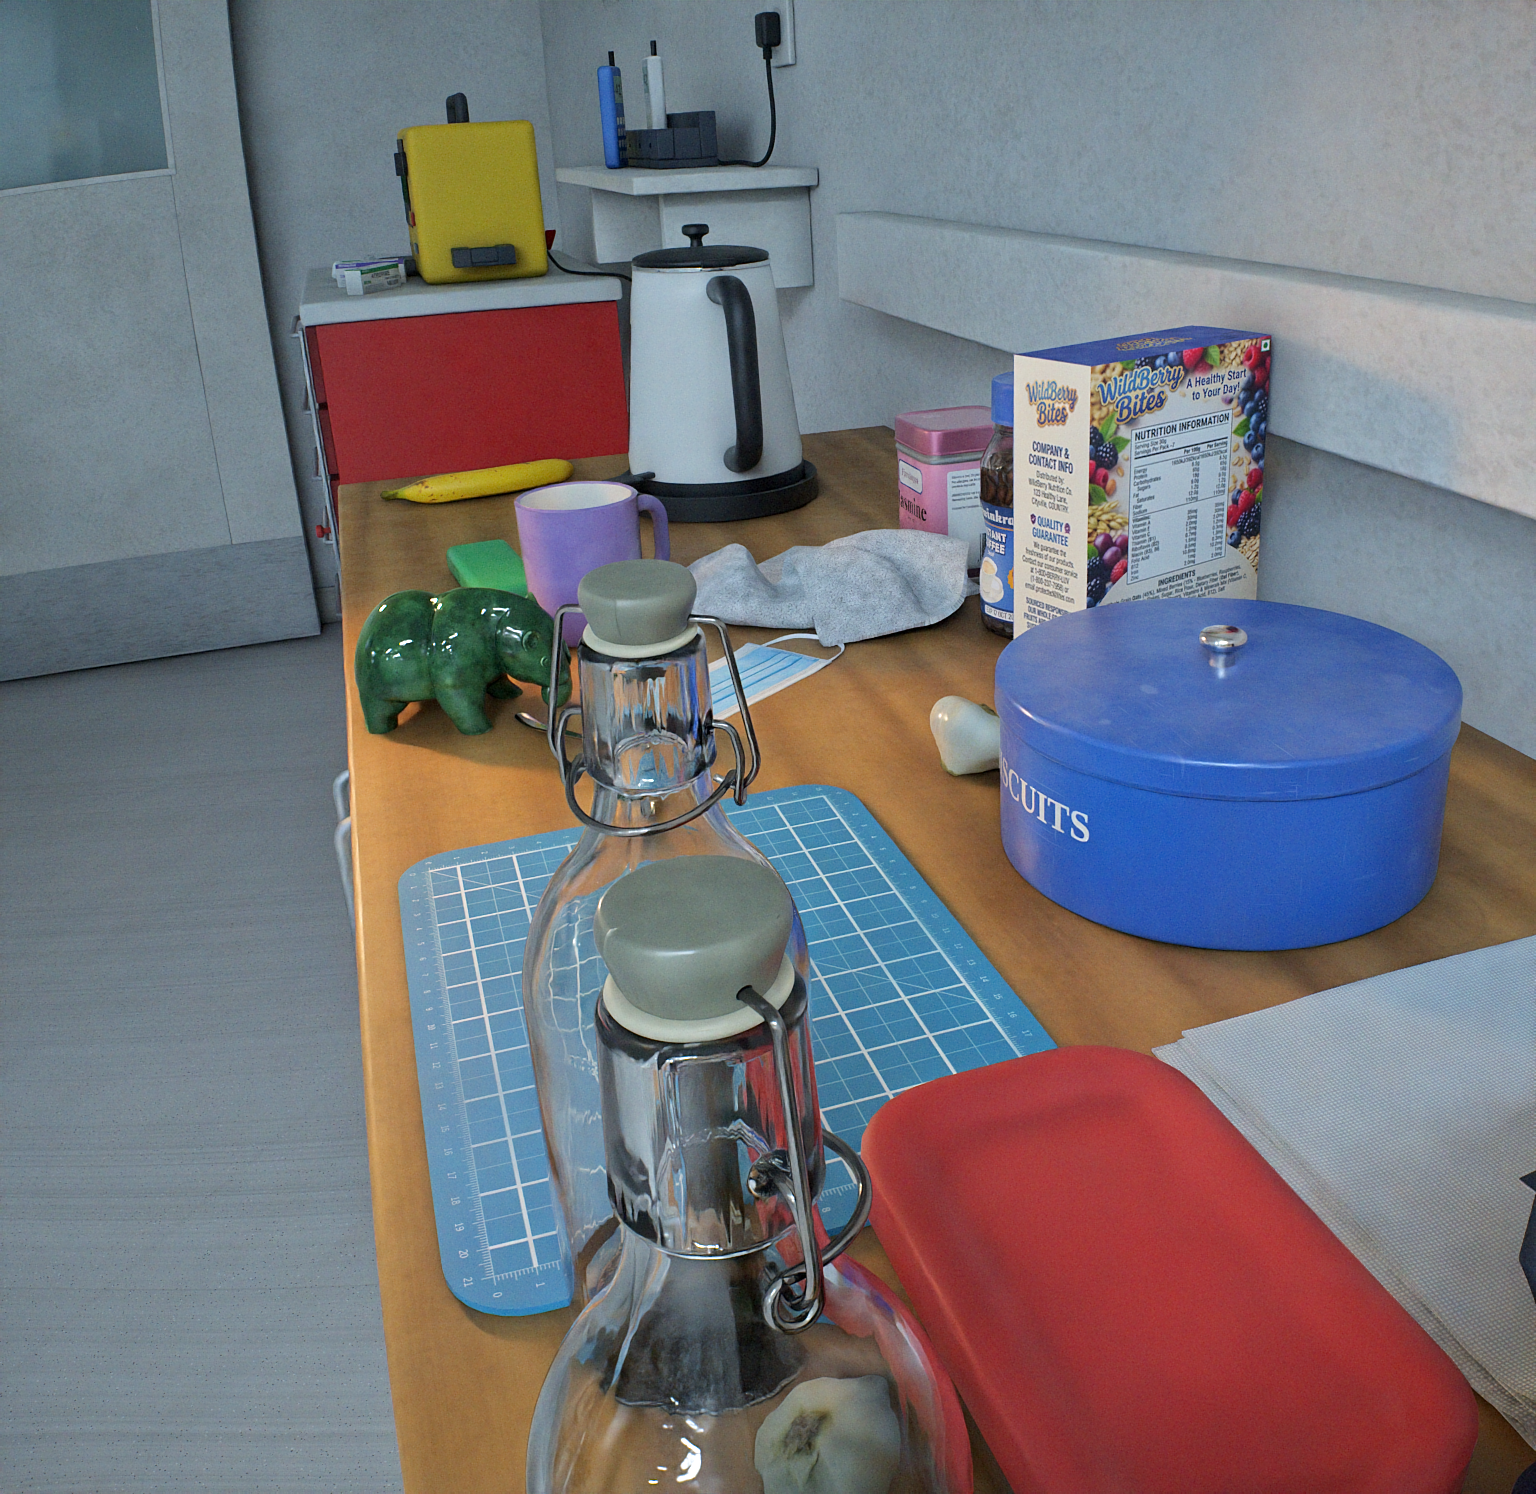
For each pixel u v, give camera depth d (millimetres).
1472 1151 452
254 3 3293
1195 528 813
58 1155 1800
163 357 3362
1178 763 552
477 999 562
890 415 1575
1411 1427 285
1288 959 572
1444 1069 493
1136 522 783
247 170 3413
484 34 3492
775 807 707
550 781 754
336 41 3385
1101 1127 388
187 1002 2147
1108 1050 413
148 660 3598
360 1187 1754
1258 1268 337
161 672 3512
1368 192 791
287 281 3526
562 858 667
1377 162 780
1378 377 734
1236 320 845
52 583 3433
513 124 2358
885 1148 378
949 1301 327
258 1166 1791
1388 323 720
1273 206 875
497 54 3517
